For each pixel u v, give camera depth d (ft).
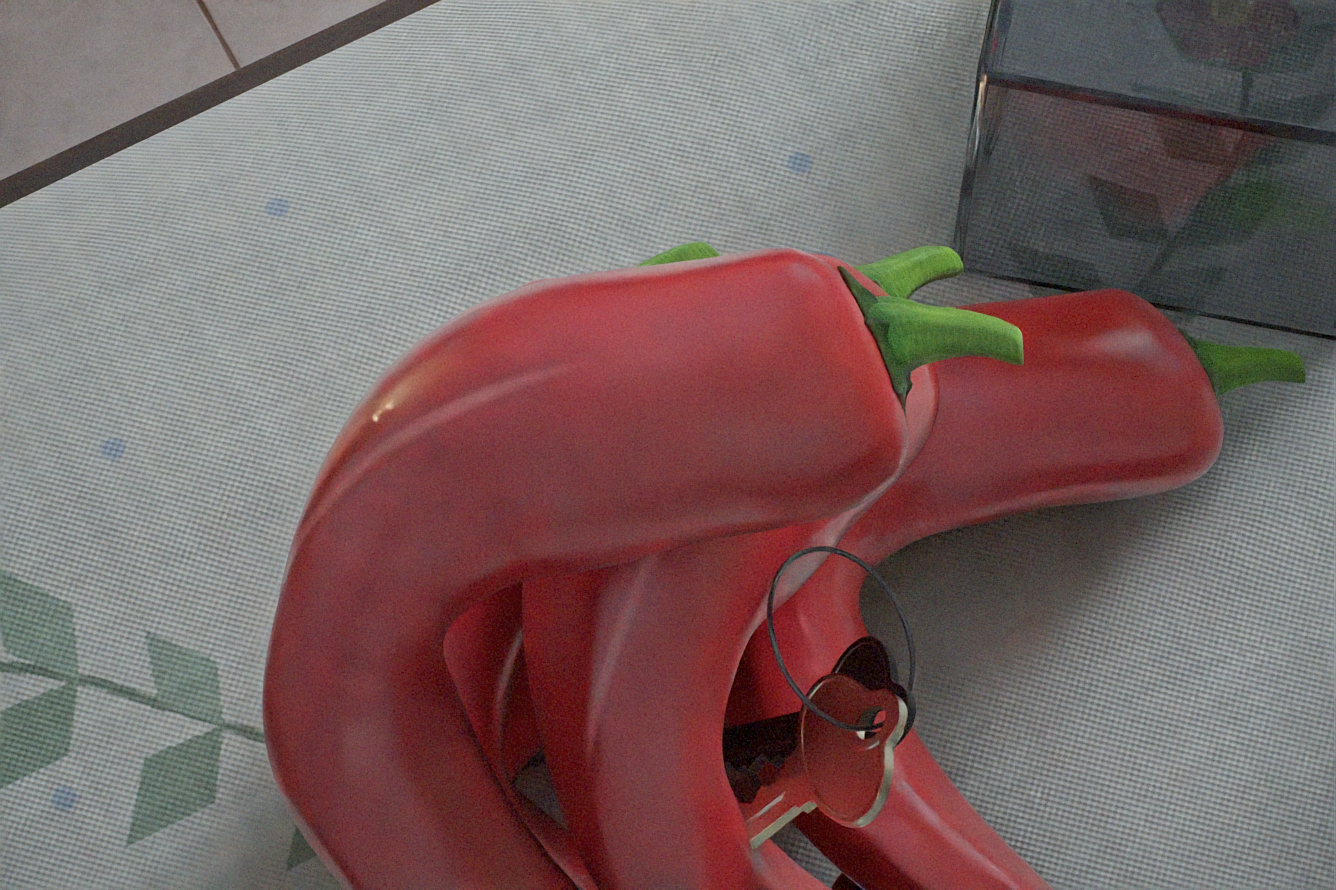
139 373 2.135
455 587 1.590
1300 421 2.114
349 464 1.580
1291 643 2.061
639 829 1.671
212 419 2.119
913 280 1.831
